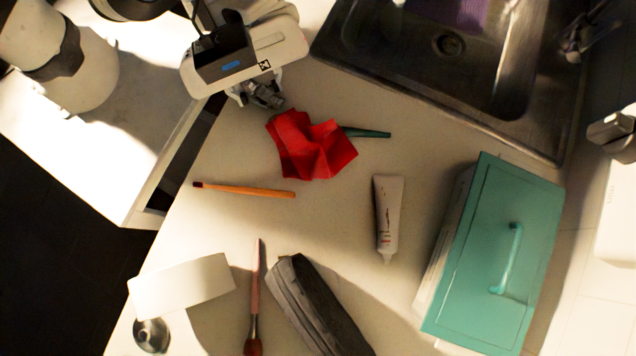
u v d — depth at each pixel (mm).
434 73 752
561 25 581
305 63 583
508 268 378
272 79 579
